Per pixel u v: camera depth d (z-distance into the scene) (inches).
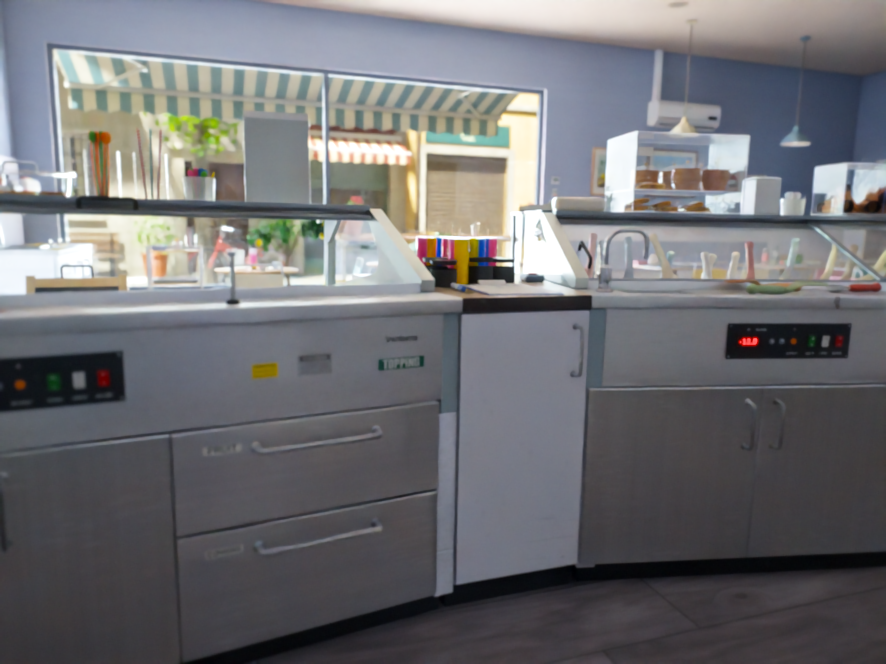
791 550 82.43
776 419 79.34
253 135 86.08
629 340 76.18
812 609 77.50
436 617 74.59
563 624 73.69
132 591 57.52
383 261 85.16
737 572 85.18
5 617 53.26
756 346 77.87
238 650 65.70
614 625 73.67
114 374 54.72
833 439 80.67
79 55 259.94
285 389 61.79
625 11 249.83
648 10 248.28
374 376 65.80
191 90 293.05
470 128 341.59
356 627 71.54
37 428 52.86
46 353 52.38
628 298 74.75
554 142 293.36
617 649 69.48
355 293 69.89
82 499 54.60
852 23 260.04
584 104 295.39
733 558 84.79
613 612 76.16
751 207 104.72
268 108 307.67
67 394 53.35
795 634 72.63
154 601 58.51
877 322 79.55
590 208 100.08
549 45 285.60
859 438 81.08
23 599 53.67
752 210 104.42
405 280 76.95
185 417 57.99
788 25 263.73
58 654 55.50
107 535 55.90
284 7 248.19
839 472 81.49
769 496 80.87
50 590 54.50
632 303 74.90
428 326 67.78
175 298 61.78
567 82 291.04
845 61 317.70
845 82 342.81
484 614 75.33
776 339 78.17
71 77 275.13
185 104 296.14
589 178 301.90
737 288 83.12
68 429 53.89
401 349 66.74
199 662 64.05
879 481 82.36
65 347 52.93
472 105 328.89
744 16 253.51
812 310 78.30
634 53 299.79
